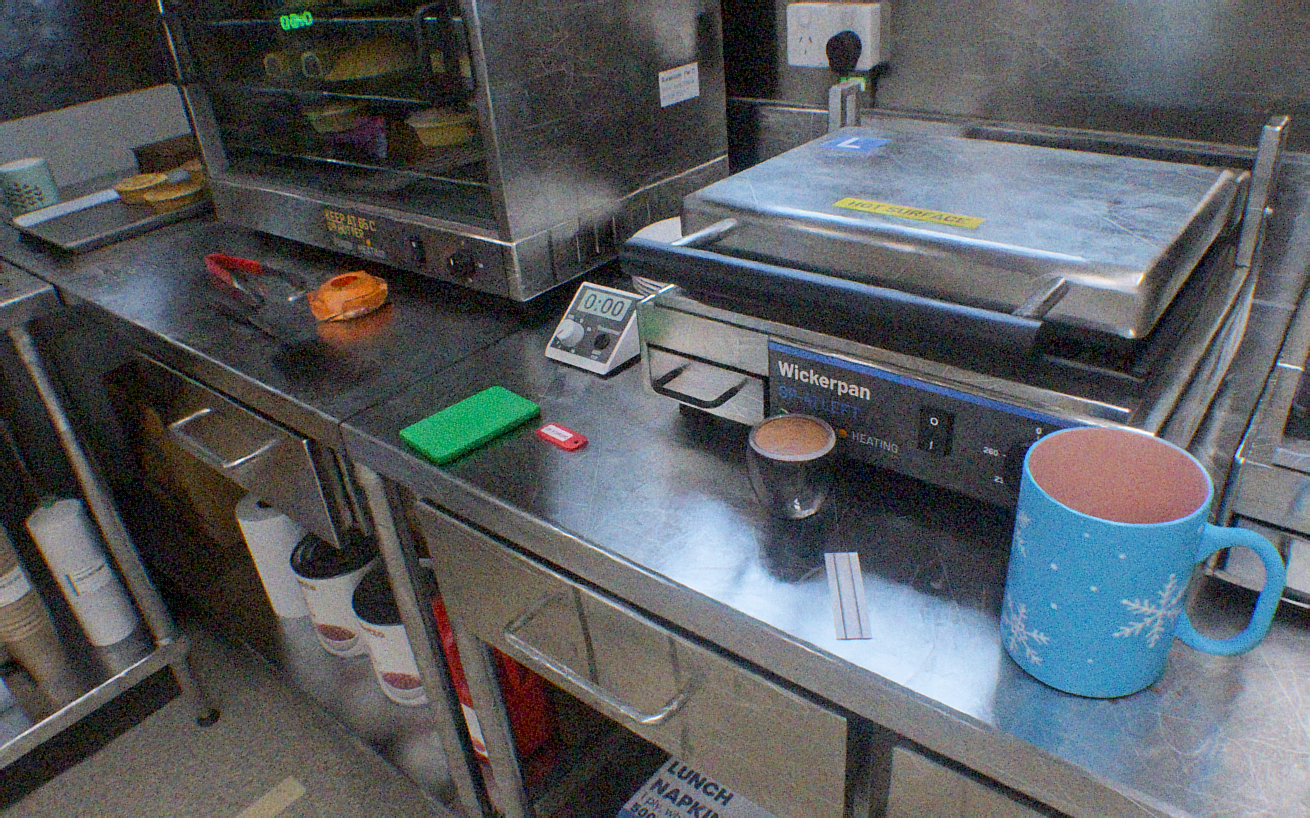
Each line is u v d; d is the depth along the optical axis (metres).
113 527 1.462
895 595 0.583
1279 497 0.492
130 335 1.138
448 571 0.816
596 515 0.684
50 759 1.646
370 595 1.402
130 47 1.862
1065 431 0.512
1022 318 0.482
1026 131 0.991
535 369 0.902
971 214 0.633
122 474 2.097
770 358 0.687
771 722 0.602
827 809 0.606
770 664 0.581
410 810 1.511
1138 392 0.556
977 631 0.549
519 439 0.788
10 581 1.425
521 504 0.703
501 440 0.789
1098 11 0.910
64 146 1.818
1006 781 0.492
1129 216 0.609
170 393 1.118
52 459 1.962
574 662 0.740
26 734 1.421
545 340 0.960
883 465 0.663
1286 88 0.835
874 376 0.633
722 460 0.735
